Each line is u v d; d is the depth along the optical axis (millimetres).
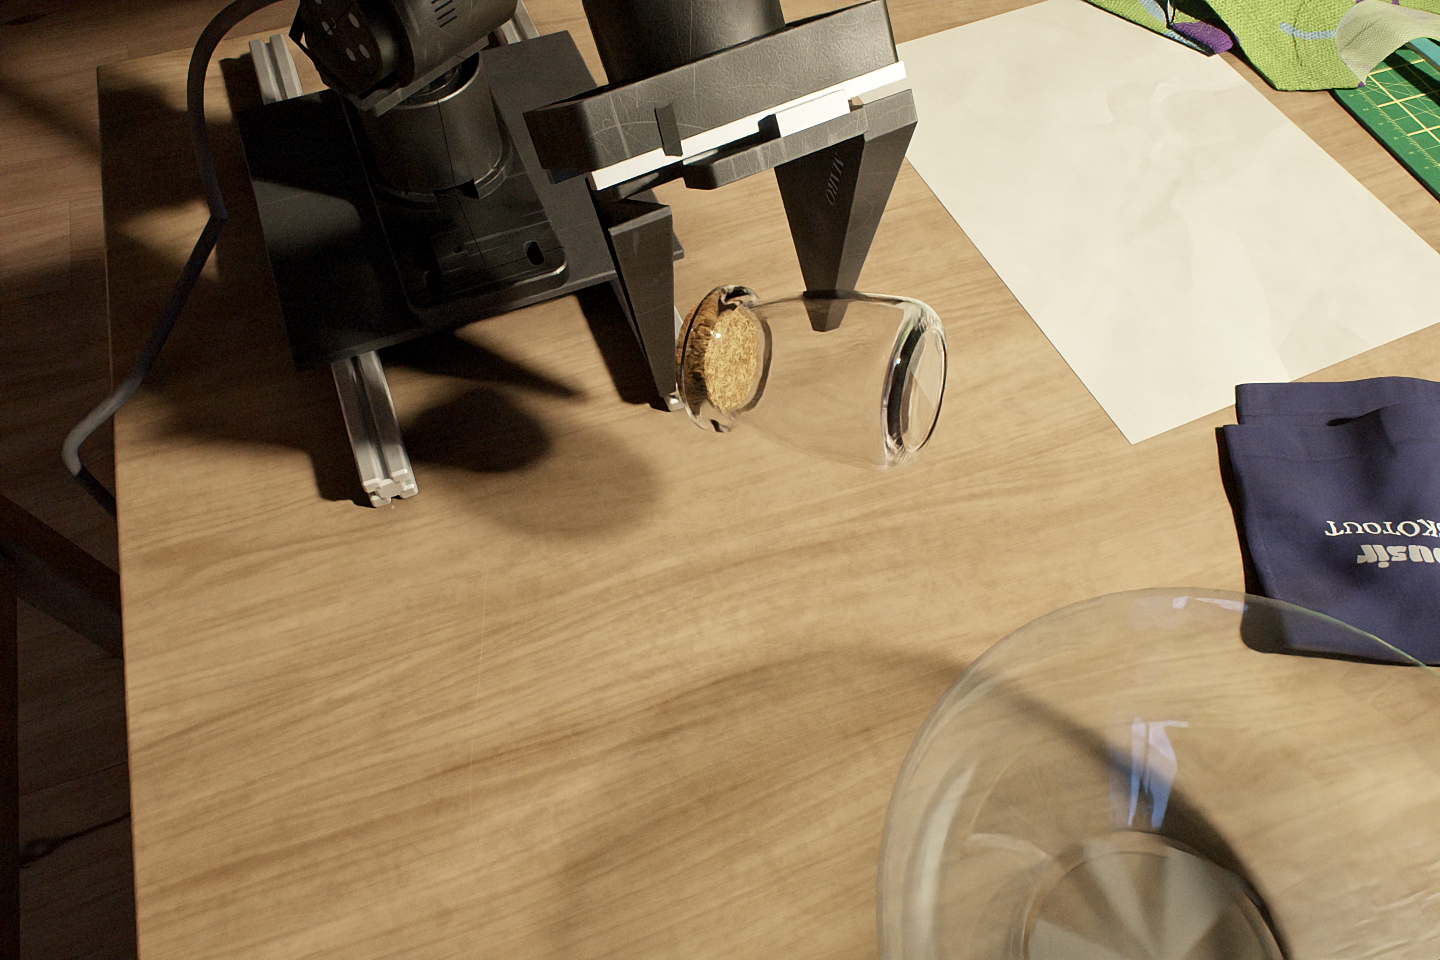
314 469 468
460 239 480
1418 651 404
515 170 517
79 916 1078
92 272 1560
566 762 396
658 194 559
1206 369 491
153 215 556
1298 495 445
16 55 1839
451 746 400
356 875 375
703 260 533
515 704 409
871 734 401
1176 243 535
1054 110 591
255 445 476
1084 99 595
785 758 396
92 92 1782
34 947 1063
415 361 501
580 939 363
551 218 513
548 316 515
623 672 415
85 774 1157
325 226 512
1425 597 410
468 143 486
